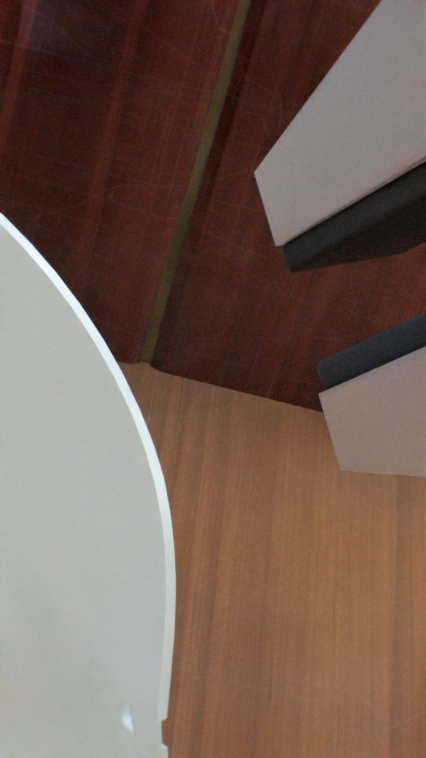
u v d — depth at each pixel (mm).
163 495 211
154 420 426
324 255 107
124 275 425
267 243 416
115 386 212
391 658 381
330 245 106
